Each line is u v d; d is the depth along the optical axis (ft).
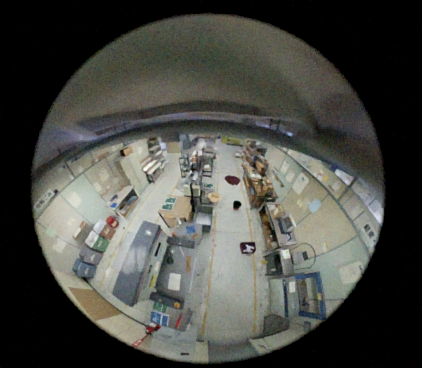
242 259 6.413
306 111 0.536
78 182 3.880
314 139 0.913
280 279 3.622
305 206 4.888
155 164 14.285
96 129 1.996
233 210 10.479
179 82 0.229
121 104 1.854
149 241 3.151
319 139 0.827
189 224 6.083
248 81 0.287
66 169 5.472
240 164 19.562
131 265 2.250
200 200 9.158
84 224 3.962
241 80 0.279
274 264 5.473
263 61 0.179
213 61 0.191
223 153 24.242
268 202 8.223
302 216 5.020
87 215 4.727
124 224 8.057
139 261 2.452
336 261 1.441
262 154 12.363
